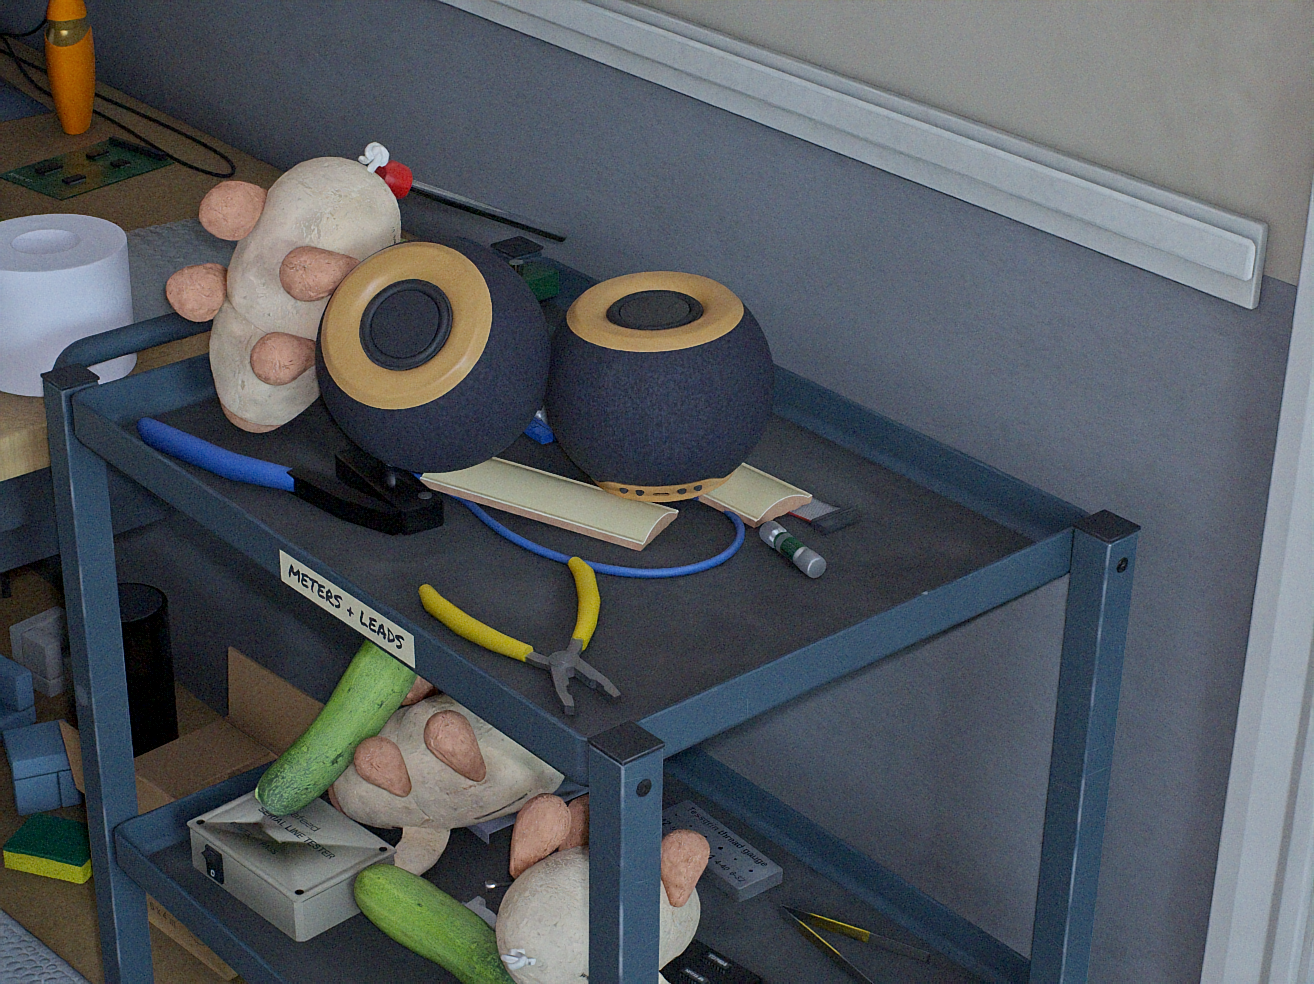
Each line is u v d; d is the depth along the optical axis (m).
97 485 1.644
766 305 1.710
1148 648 1.528
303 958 1.670
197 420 1.635
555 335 1.509
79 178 2.101
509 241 1.832
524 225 1.663
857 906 1.730
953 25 1.504
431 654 1.343
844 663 1.362
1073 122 1.454
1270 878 1.492
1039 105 1.470
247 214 1.509
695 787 1.856
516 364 1.464
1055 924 1.569
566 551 1.485
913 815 1.746
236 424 1.606
